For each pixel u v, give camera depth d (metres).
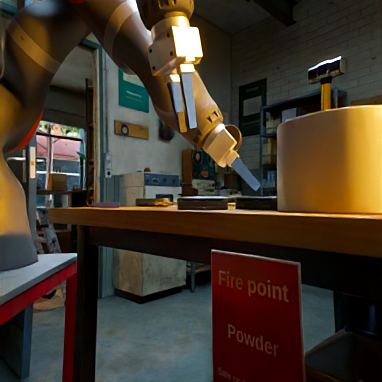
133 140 3.681
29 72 0.923
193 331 2.484
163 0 0.546
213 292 0.421
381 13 3.683
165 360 2.056
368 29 3.756
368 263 0.373
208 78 4.640
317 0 4.151
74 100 7.381
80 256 0.832
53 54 0.925
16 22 0.894
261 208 0.569
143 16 0.571
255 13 4.500
